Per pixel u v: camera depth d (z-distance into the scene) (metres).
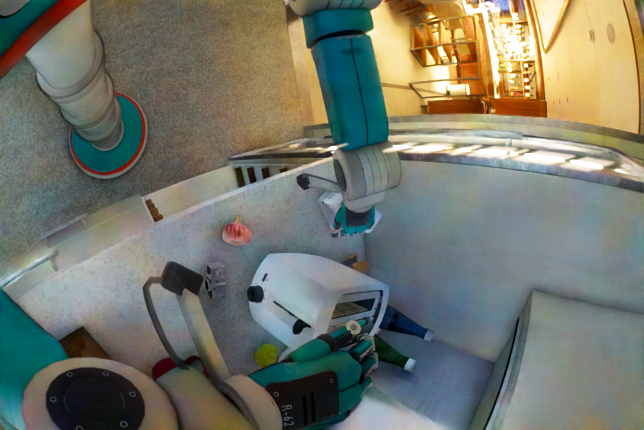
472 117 0.881
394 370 0.612
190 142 1.076
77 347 0.168
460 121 0.927
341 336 0.139
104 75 0.230
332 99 0.196
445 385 0.519
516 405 0.203
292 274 0.388
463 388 0.491
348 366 0.117
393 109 2.496
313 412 0.093
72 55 0.109
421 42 2.771
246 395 0.077
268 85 1.346
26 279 0.200
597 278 0.280
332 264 0.484
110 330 0.243
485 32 3.562
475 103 2.501
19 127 0.358
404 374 0.591
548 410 0.167
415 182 0.544
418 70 2.898
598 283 0.278
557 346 0.256
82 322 0.206
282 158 0.876
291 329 0.345
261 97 1.331
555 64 2.100
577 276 0.318
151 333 0.300
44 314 0.153
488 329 0.524
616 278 0.241
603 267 0.266
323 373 0.107
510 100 3.918
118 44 0.640
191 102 1.027
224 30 1.032
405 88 2.655
